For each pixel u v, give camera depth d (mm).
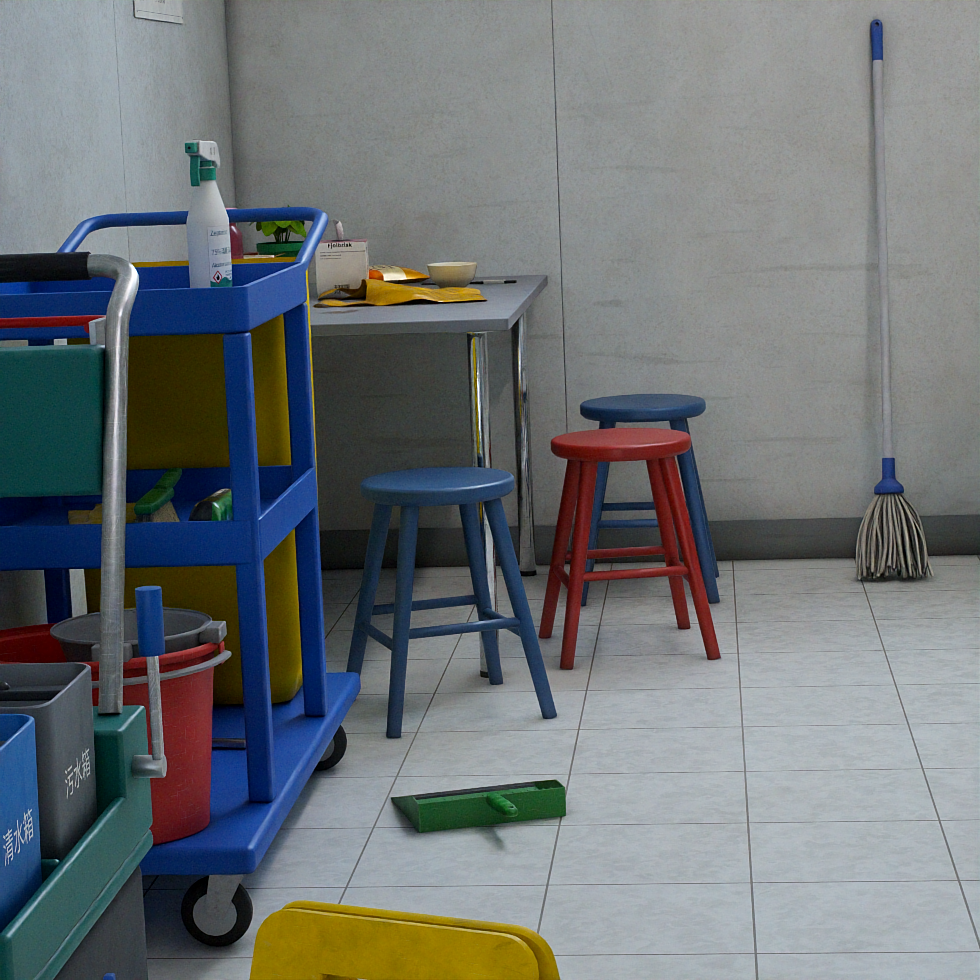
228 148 5948
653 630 5292
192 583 4026
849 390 5967
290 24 5945
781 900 3483
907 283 5915
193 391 3972
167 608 3467
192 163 3723
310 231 4103
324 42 5945
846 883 3547
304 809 4035
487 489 4495
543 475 6066
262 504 3913
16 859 2195
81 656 3293
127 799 2519
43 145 4290
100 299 3407
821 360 5962
